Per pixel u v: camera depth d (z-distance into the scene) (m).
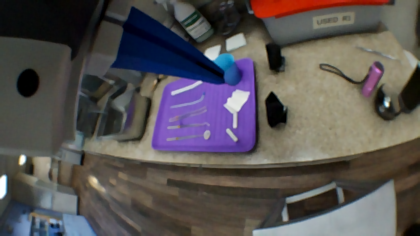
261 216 0.948
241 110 0.354
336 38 0.249
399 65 0.113
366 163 0.598
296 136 0.261
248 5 0.340
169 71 0.082
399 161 0.373
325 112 0.237
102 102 1.258
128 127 0.510
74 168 5.679
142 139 0.566
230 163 0.326
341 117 0.212
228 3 0.451
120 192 2.154
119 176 2.322
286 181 0.950
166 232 1.363
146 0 0.489
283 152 0.267
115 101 0.676
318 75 0.265
